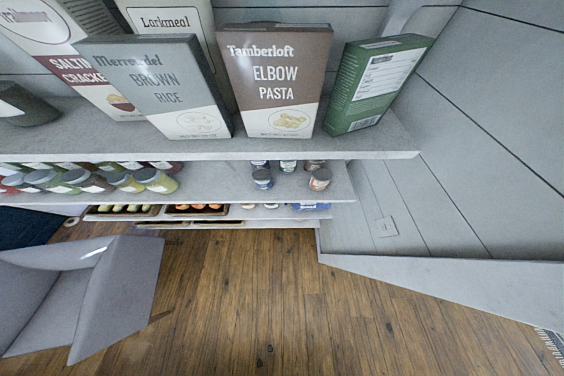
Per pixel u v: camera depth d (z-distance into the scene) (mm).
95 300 812
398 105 455
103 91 313
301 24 196
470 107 280
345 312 1303
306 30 179
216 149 324
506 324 1256
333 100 286
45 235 1629
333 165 719
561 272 177
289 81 228
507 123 234
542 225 203
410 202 417
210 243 1626
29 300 939
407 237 429
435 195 347
